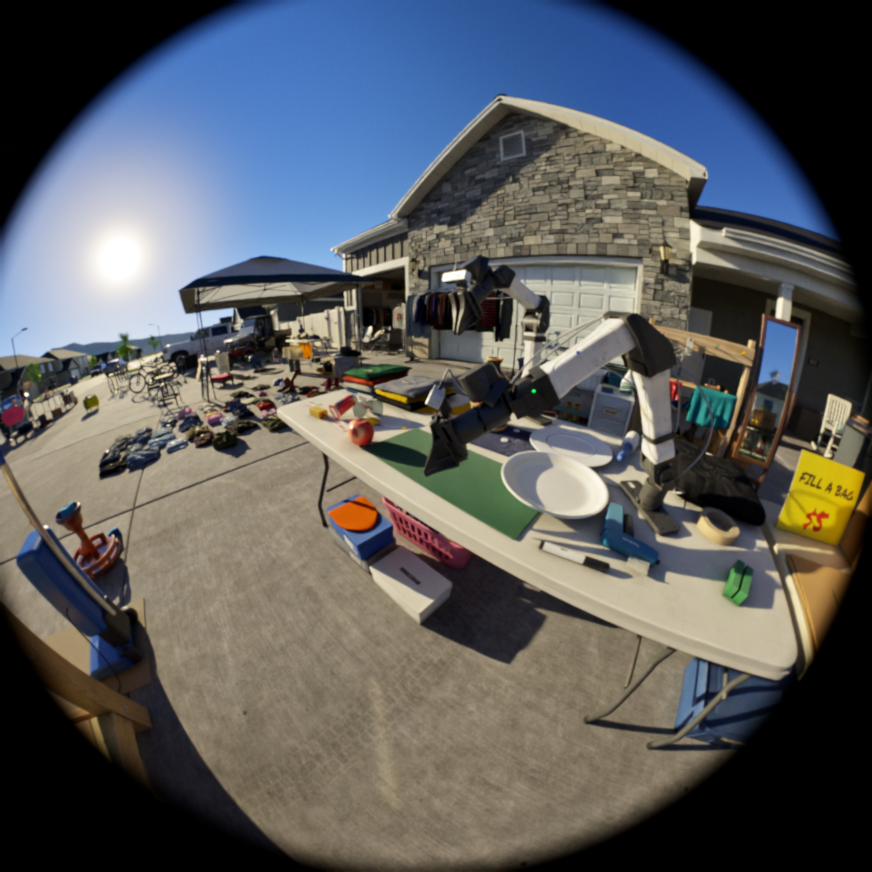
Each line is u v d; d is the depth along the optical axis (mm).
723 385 3456
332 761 365
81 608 314
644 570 310
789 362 760
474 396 455
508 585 1039
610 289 3855
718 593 221
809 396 1779
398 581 975
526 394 418
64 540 755
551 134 2977
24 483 999
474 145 4061
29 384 3011
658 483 412
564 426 926
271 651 703
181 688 434
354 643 793
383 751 417
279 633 785
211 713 399
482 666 700
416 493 587
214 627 729
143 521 1196
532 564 385
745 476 396
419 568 1039
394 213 5840
